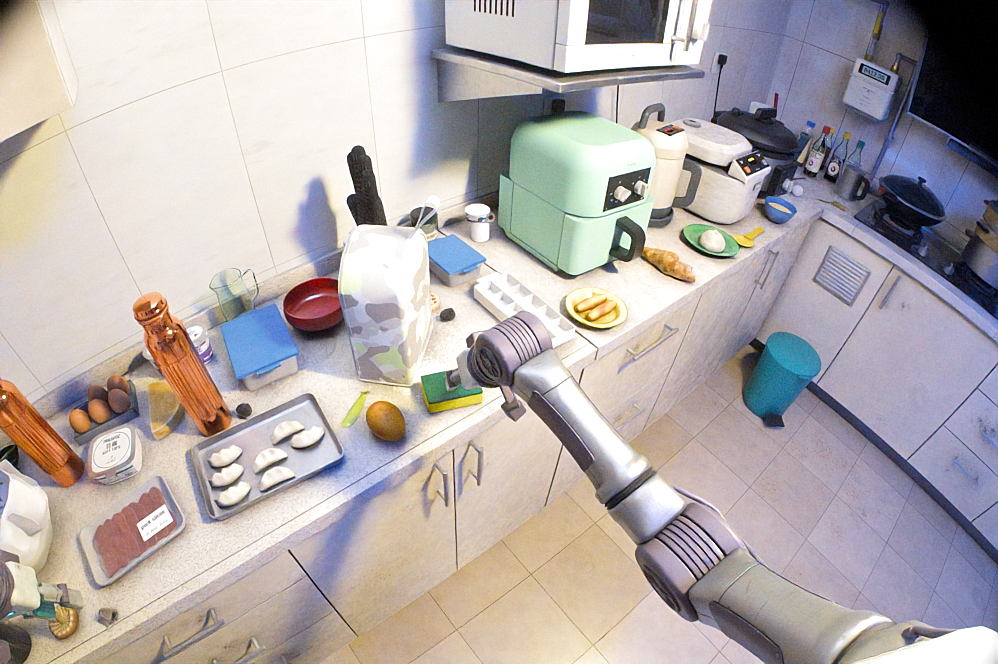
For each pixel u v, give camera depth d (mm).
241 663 876
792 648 265
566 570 1517
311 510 745
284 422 816
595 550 1557
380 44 839
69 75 432
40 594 439
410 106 982
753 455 1775
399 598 1275
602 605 1438
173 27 595
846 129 1608
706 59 1426
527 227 1133
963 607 1272
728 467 1744
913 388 1469
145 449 819
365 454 812
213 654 858
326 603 1016
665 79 830
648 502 456
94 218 723
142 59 600
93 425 826
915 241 1373
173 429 845
